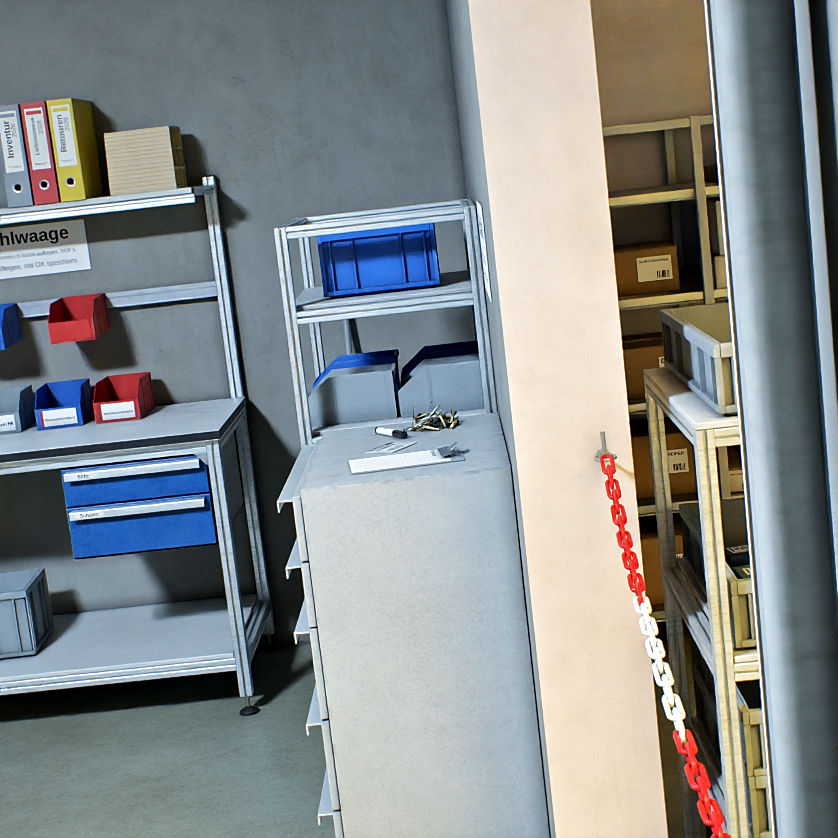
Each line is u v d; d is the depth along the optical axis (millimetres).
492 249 2922
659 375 3112
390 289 4120
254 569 5581
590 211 2751
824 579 340
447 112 5361
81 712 5191
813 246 350
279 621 5655
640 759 2909
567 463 2822
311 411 4149
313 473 3417
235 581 4917
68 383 5440
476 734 3337
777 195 326
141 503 4886
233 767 4554
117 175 5199
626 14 5302
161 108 5372
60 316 5381
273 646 5628
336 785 3374
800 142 327
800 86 330
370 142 5381
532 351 2791
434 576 3283
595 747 2907
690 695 4711
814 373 334
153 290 5425
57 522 5607
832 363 344
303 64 5342
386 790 3359
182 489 4880
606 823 2930
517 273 2769
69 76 5358
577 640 2874
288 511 5590
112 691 5373
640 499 5059
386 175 5398
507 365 2796
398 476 3280
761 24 320
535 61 2711
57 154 5111
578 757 2910
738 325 453
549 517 2839
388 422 4094
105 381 5397
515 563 3276
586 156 2736
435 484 3252
